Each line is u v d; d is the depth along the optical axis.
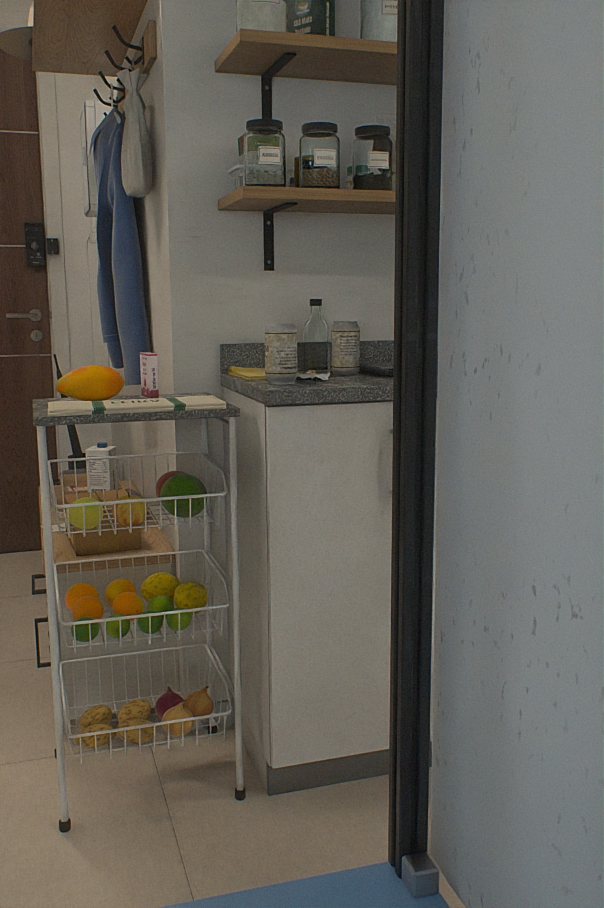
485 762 0.486
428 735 0.539
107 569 2.005
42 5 2.077
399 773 0.539
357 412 1.723
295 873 1.625
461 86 0.466
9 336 3.589
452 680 0.523
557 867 0.422
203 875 1.622
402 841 0.546
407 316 0.490
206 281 2.003
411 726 0.535
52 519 2.449
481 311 0.460
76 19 2.182
